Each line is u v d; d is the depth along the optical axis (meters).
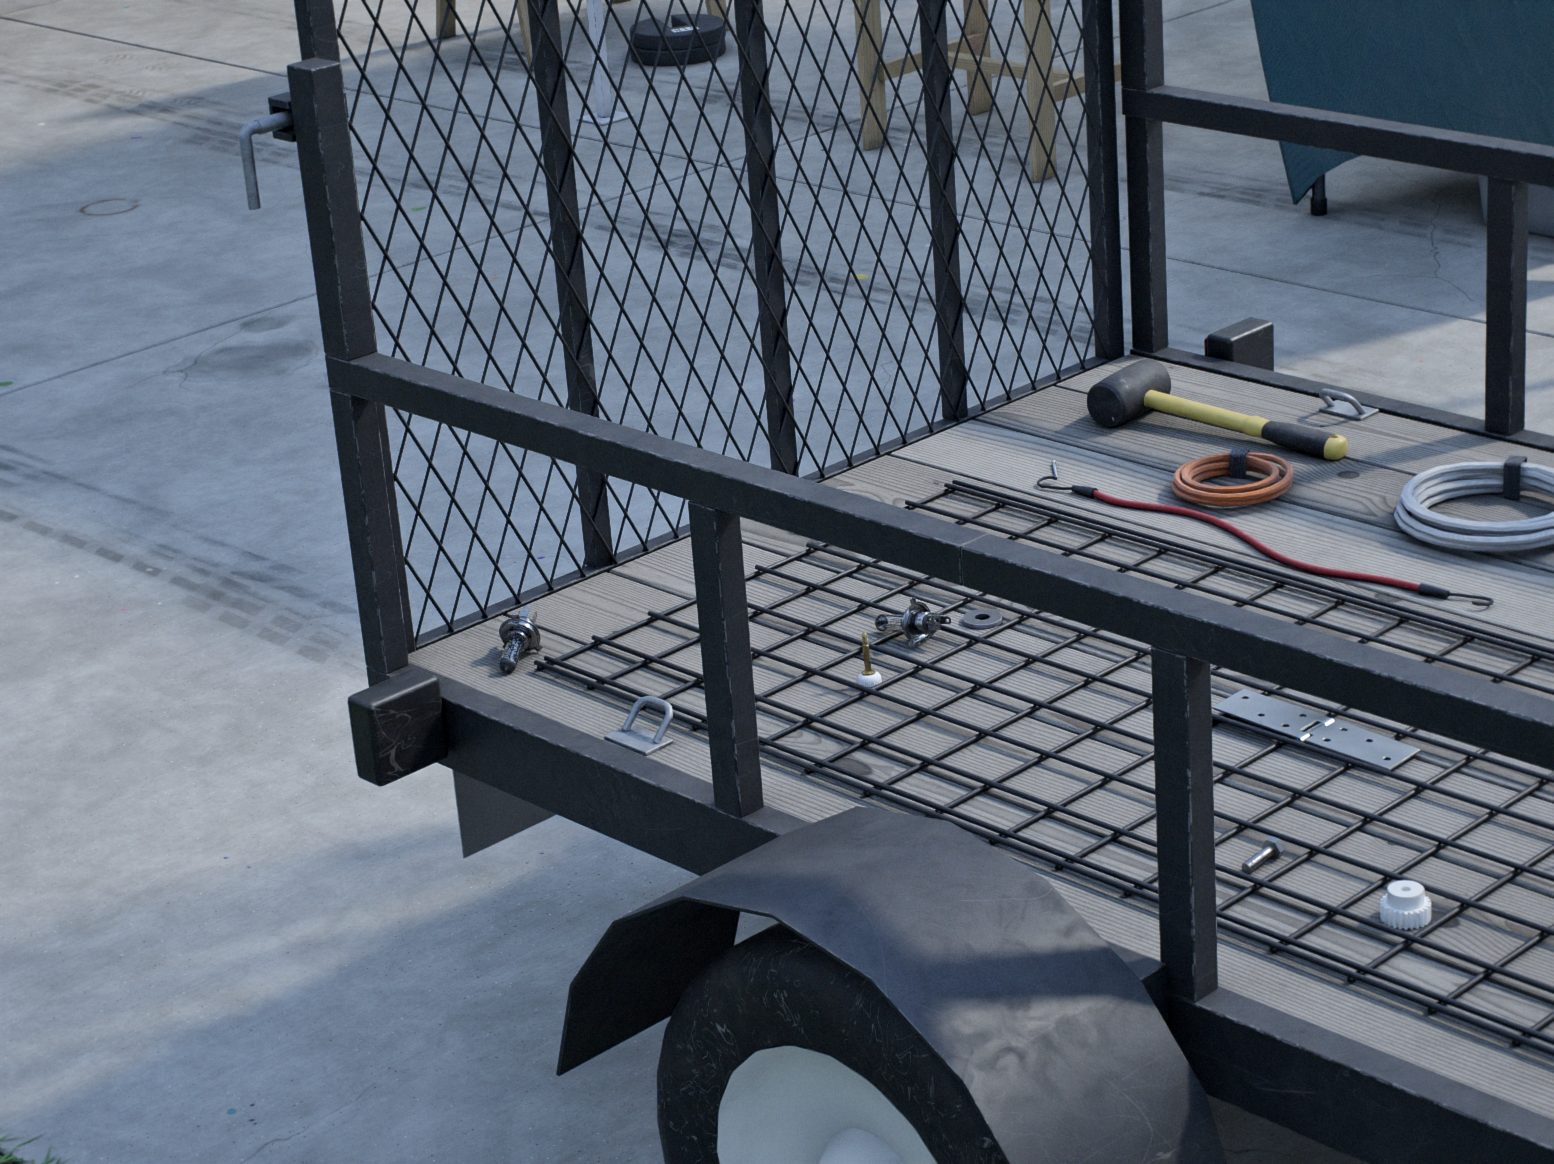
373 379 3.060
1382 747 2.887
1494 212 3.519
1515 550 3.305
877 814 2.651
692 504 2.764
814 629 3.227
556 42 3.236
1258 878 2.670
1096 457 3.643
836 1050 2.553
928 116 3.659
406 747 3.124
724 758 2.846
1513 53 5.416
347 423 3.116
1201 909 2.481
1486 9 5.408
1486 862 2.691
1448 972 2.529
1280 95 5.826
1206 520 3.433
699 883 2.610
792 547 3.457
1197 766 2.434
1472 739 2.216
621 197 3.339
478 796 3.246
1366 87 5.697
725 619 2.785
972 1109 2.455
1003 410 3.811
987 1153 2.451
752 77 3.436
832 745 2.993
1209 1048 2.508
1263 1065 2.470
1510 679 2.995
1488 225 3.530
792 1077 2.655
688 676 3.162
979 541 2.540
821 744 2.997
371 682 3.235
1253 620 2.359
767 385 3.553
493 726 3.099
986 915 2.492
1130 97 3.841
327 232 3.037
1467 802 2.777
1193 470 3.533
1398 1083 2.377
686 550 3.471
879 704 3.069
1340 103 5.756
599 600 3.359
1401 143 3.574
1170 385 3.763
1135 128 3.858
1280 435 3.608
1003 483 3.588
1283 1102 2.467
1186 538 3.406
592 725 3.073
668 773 2.954
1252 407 3.758
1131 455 3.641
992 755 2.949
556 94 3.247
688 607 3.324
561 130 3.260
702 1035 2.671
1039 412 3.795
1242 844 2.752
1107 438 3.697
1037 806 2.847
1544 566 3.261
